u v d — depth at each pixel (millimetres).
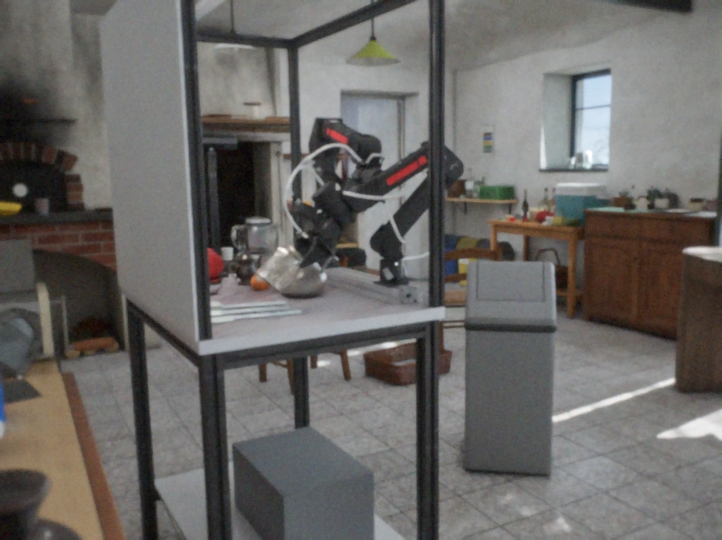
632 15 5267
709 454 2878
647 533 2267
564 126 6421
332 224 1661
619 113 5480
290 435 2052
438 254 1632
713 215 4376
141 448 2126
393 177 1707
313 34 2096
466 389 2696
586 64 5764
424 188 1740
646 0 4621
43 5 4268
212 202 2147
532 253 6548
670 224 4605
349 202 1680
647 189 5182
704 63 4782
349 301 1751
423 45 6964
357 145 1796
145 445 2141
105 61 1928
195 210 1320
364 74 6905
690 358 3631
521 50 6429
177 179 1361
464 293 4577
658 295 4742
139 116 1610
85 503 715
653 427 3187
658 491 2559
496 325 2623
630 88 5363
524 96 6460
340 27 1932
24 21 4230
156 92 1446
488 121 6973
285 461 1868
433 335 1671
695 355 3630
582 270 5986
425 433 1694
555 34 5999
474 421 2703
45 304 1343
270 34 6251
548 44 6109
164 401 3661
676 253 4584
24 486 457
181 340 1477
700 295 3580
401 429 3211
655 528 2297
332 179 1817
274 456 1902
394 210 7819
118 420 3388
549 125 6334
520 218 6323
